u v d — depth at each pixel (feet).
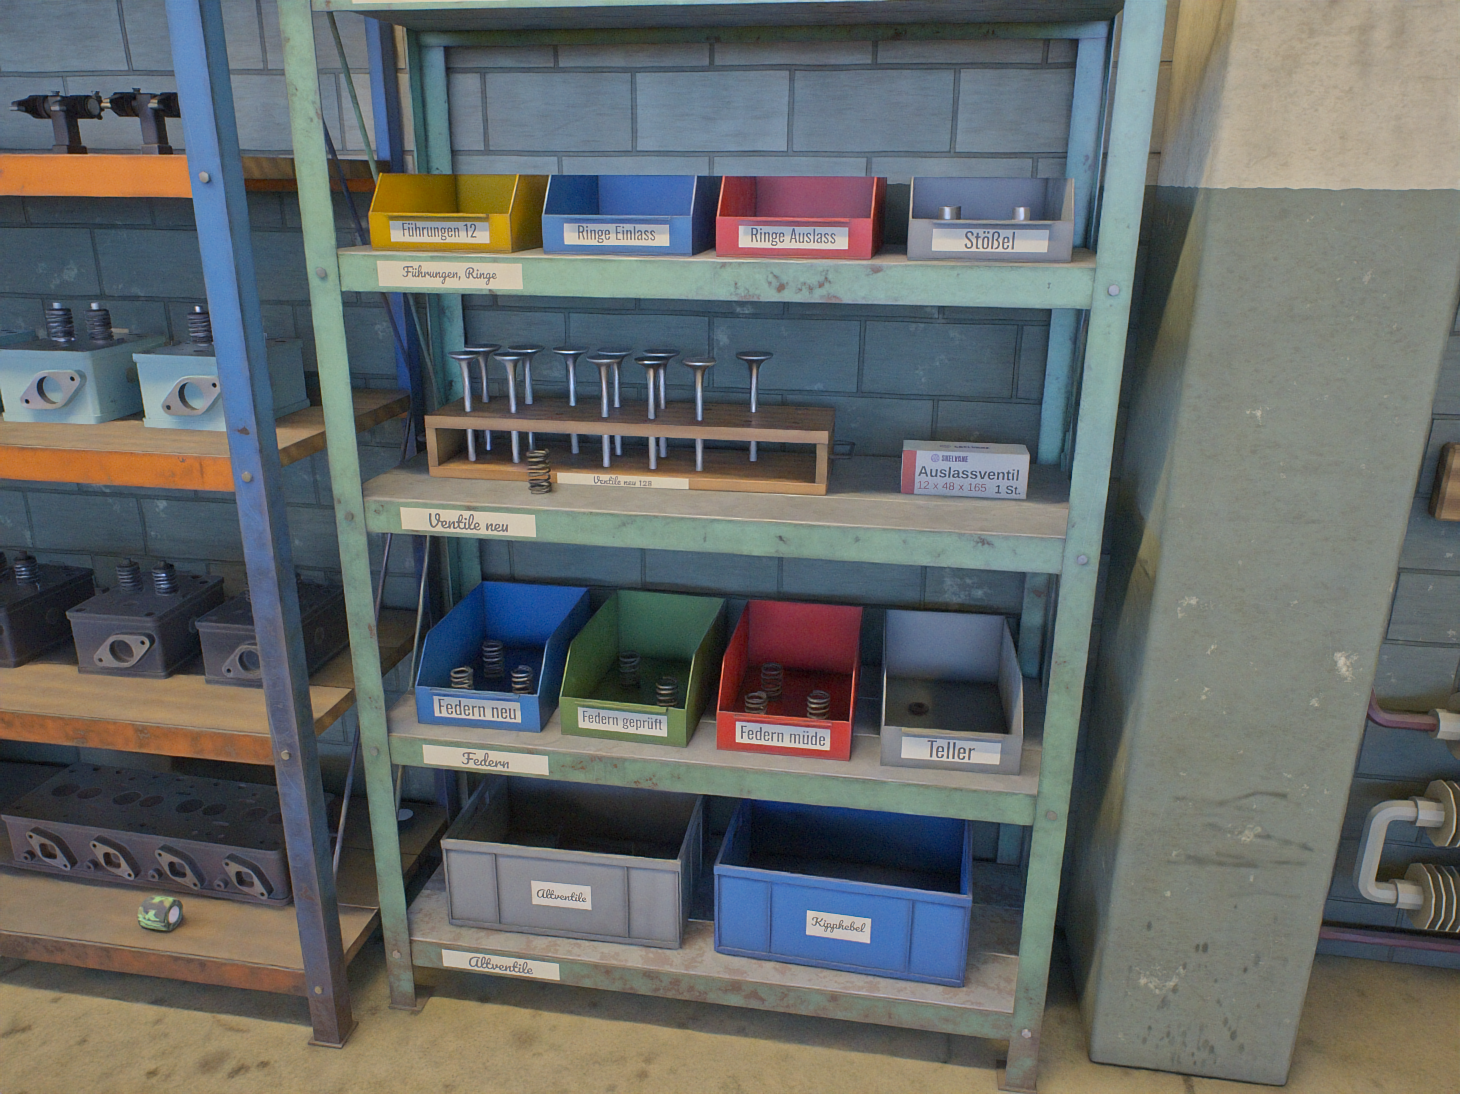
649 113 5.709
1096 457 4.517
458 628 6.132
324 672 5.953
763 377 6.050
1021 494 5.208
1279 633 4.866
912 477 5.262
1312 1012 6.134
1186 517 4.773
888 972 5.685
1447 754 6.079
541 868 5.867
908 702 5.926
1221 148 4.303
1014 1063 5.543
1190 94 4.798
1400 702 6.031
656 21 5.264
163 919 5.950
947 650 6.111
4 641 5.932
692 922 6.125
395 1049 5.833
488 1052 5.817
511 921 6.010
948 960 5.600
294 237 6.247
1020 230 4.442
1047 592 6.090
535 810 6.887
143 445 5.014
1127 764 5.244
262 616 5.058
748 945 5.822
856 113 5.542
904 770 5.267
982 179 5.307
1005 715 5.746
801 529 4.844
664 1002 6.176
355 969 6.416
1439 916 5.927
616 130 5.764
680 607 6.298
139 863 6.372
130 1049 5.821
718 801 6.964
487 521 5.087
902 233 5.688
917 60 5.418
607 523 4.991
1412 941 6.326
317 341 4.932
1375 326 4.406
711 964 5.800
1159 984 5.535
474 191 5.738
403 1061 5.754
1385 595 4.736
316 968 5.691
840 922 5.657
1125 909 5.432
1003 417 5.901
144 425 5.409
